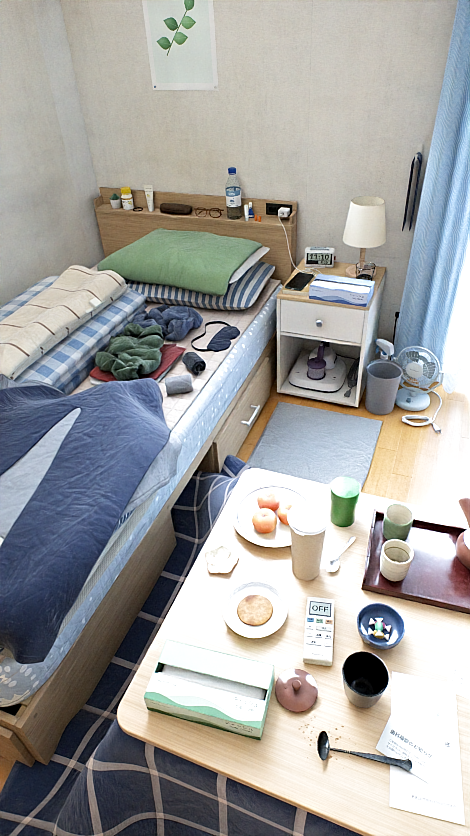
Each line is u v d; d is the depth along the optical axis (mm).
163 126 2344
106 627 1439
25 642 1016
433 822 894
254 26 1997
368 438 2209
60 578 1070
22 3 2020
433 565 1272
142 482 1287
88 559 1114
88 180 2567
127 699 1070
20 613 1026
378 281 2214
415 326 2311
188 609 1218
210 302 2172
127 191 2516
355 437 2217
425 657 1109
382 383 2216
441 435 2215
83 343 1867
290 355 2505
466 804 911
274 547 1340
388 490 1994
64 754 1310
